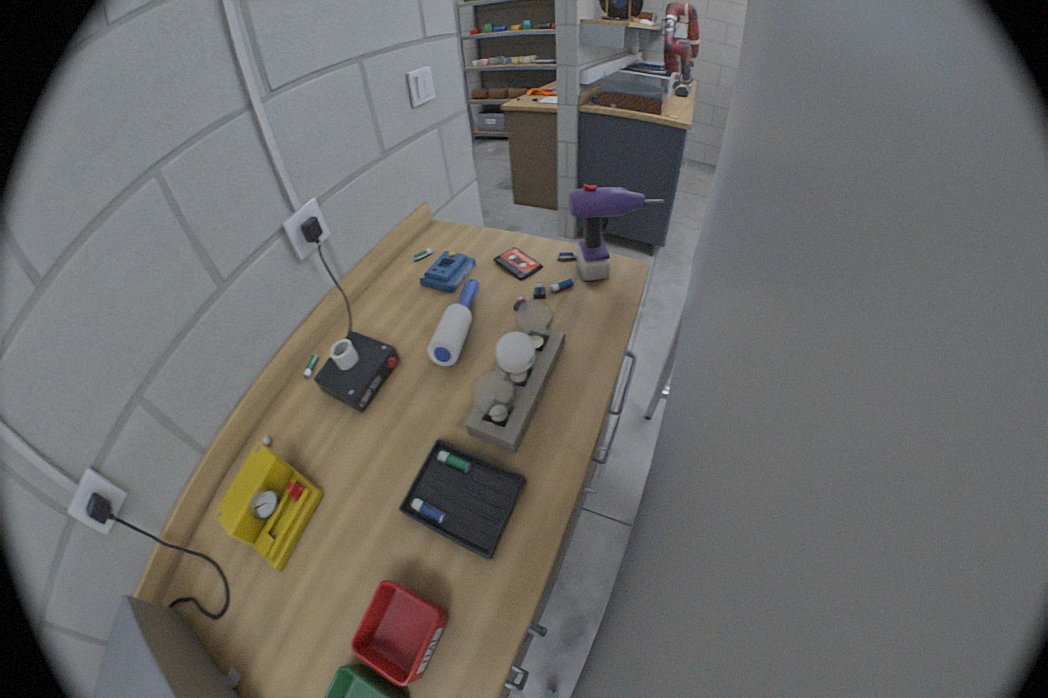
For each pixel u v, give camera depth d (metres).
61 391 0.157
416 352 0.608
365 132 0.583
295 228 0.508
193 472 0.396
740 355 0.230
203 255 0.360
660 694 0.133
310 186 0.515
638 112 1.582
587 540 1.233
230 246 0.402
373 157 0.632
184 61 0.195
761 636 0.083
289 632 0.326
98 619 0.163
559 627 1.048
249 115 0.341
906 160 0.057
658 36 2.408
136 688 0.125
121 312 0.244
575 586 1.133
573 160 1.917
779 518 0.107
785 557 0.092
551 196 2.539
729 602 0.117
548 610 1.086
